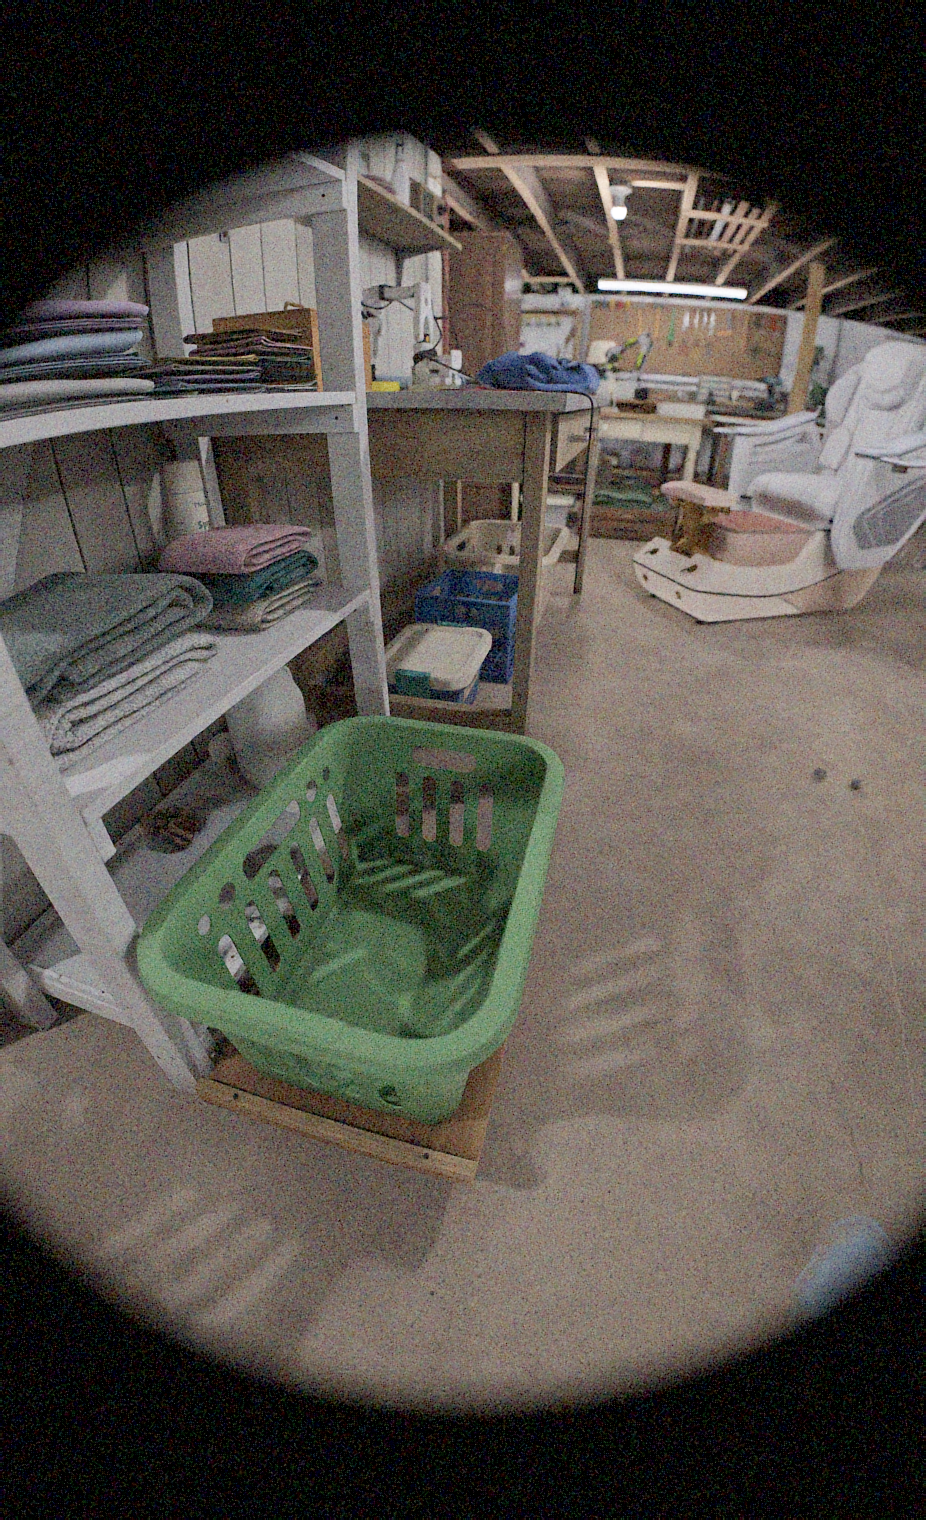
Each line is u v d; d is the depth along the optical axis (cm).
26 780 44.6
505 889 101.4
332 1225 65.4
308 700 143.1
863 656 219.1
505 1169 71.8
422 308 132.7
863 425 237.2
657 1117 77.3
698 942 103.3
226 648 83.7
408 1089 59.0
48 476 79.2
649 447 576.7
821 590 244.3
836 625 248.4
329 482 165.4
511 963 56.4
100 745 60.5
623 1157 72.9
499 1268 61.9
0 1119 71.6
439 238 162.0
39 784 46.0
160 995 52.8
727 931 105.4
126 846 103.7
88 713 59.3
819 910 109.3
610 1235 64.8
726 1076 82.1
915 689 195.4
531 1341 55.1
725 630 236.8
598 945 102.8
